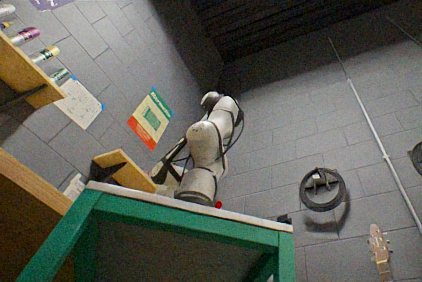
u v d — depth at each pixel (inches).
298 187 68.67
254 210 68.09
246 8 146.19
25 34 51.31
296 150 79.81
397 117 75.05
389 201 56.81
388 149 67.54
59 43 62.78
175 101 99.68
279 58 138.64
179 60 112.60
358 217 56.57
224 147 94.63
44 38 59.81
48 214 27.22
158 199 19.86
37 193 25.79
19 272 33.91
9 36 48.89
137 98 81.07
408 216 53.02
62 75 55.74
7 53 46.70
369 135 73.66
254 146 88.79
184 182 30.06
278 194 69.28
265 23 150.47
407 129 70.33
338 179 63.23
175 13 123.42
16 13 56.12
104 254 23.75
